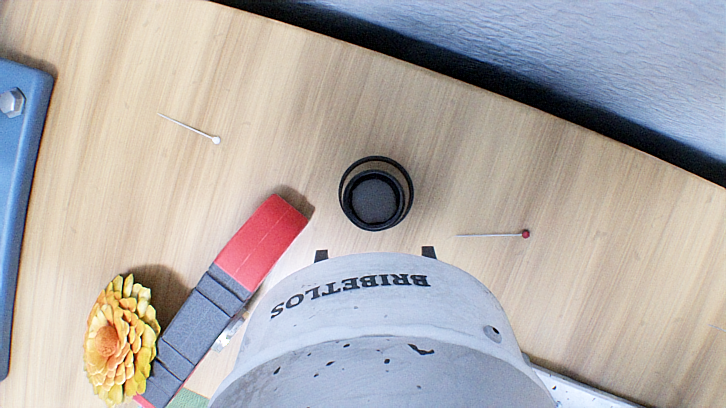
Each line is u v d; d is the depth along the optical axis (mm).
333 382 72
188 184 247
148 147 246
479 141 234
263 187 244
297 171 242
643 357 241
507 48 240
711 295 234
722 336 237
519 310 243
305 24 379
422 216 241
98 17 239
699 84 169
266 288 251
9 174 238
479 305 118
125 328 227
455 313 110
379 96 235
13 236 248
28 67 234
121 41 240
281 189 244
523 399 76
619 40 163
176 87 241
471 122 233
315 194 243
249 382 81
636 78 200
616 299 239
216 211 248
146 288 237
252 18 234
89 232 255
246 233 216
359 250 245
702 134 243
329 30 372
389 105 235
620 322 240
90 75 244
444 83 232
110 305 238
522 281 241
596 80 232
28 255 261
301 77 236
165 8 236
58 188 253
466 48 274
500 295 243
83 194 253
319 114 238
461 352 80
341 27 343
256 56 236
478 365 78
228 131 242
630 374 243
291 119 239
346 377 73
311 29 395
